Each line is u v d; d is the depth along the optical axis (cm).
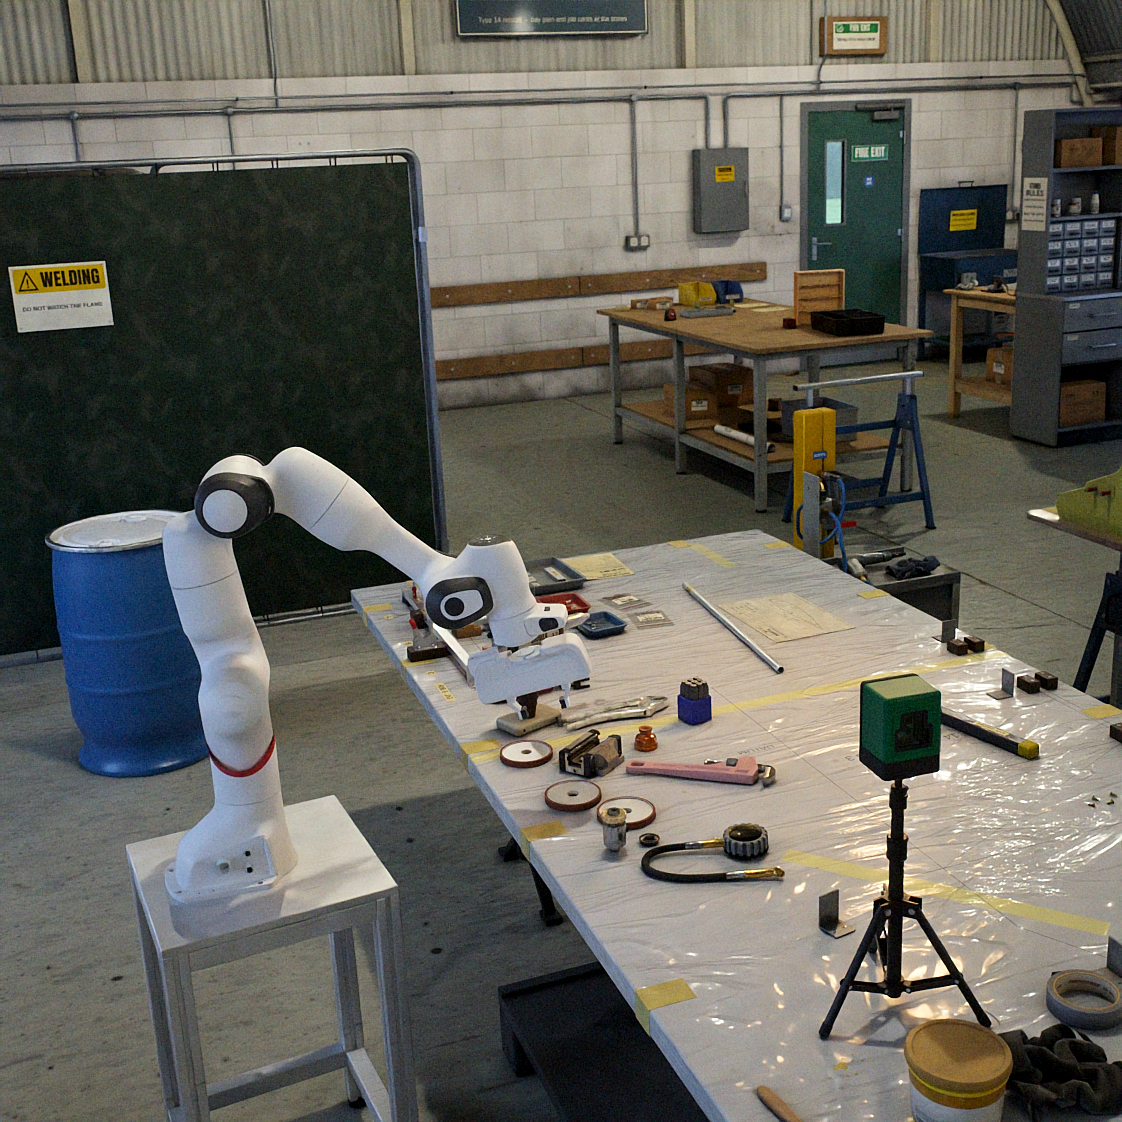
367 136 961.5
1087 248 813.8
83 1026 305.6
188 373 469.4
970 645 297.7
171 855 240.6
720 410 843.9
